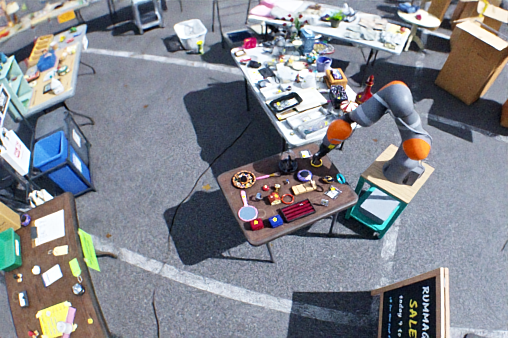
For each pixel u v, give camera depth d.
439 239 2.857
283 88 2.393
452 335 2.345
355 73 3.980
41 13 2.357
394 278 2.530
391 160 2.091
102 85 2.814
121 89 2.863
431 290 1.729
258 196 1.797
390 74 4.158
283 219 1.817
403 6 4.223
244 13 4.359
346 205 1.987
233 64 3.542
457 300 2.543
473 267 2.771
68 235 1.296
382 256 2.620
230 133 2.933
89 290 1.189
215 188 2.557
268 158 2.034
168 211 2.303
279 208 1.851
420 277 1.867
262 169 1.974
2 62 1.184
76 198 2.039
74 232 1.324
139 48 3.335
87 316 1.103
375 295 2.404
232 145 2.859
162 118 2.806
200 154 2.704
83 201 2.054
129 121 2.664
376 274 2.512
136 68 3.110
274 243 2.435
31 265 1.081
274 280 2.260
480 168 3.531
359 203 2.694
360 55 4.272
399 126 1.712
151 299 1.860
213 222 2.380
